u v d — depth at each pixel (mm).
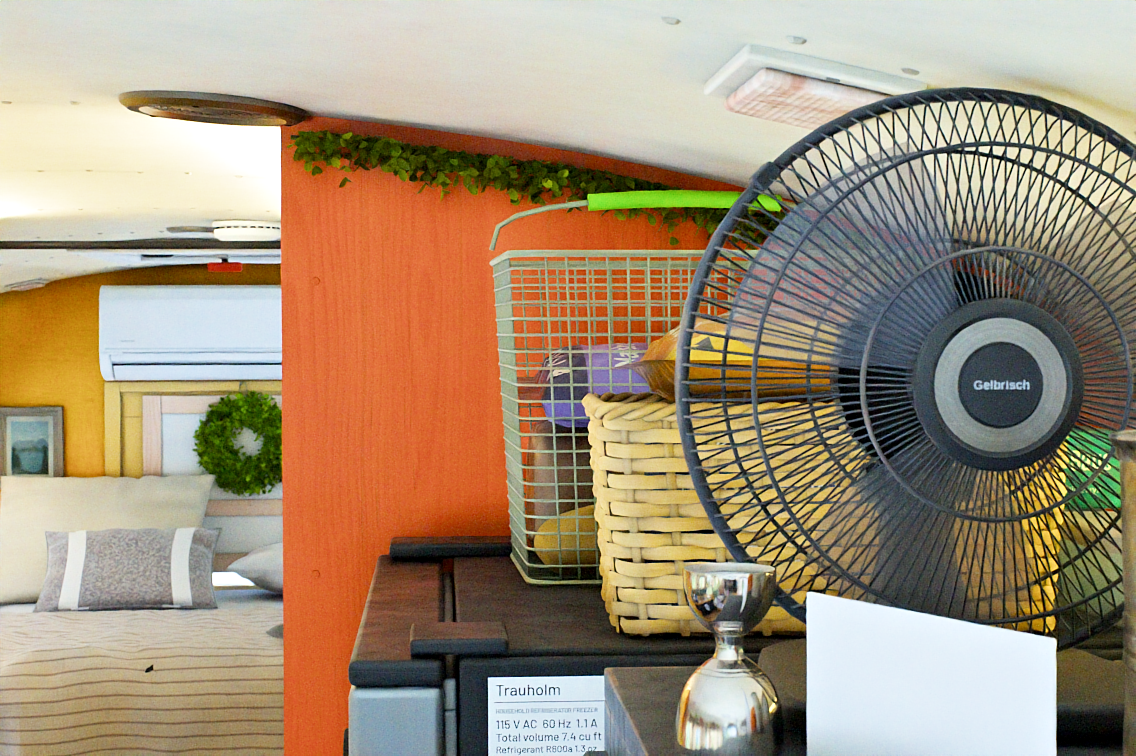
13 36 1336
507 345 1524
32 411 5850
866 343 903
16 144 2164
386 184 1726
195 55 1378
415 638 1169
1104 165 1133
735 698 874
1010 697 733
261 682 4502
